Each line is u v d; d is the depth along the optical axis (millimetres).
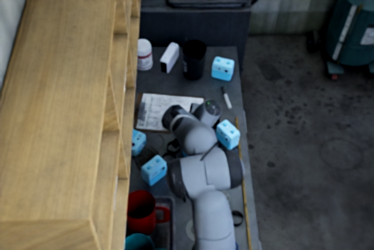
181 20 2497
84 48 1009
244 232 1822
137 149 1997
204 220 1218
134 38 1720
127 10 1449
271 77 3548
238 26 2537
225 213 1225
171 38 2595
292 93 3455
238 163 1265
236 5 2478
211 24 2522
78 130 878
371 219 2861
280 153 3135
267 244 2751
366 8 3058
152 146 2060
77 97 927
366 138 3217
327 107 3378
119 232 1263
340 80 3535
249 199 1908
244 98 3422
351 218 2861
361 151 3153
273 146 3168
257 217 2852
